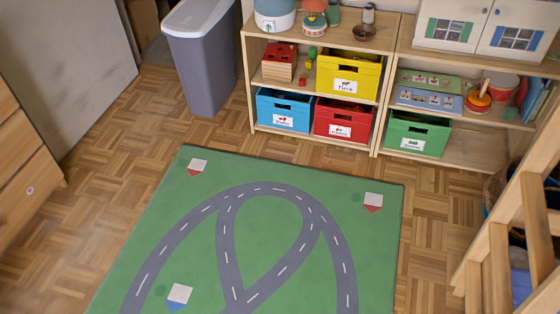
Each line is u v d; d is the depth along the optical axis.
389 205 2.035
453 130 2.302
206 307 1.722
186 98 2.433
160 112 2.535
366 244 1.900
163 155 2.299
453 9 1.627
